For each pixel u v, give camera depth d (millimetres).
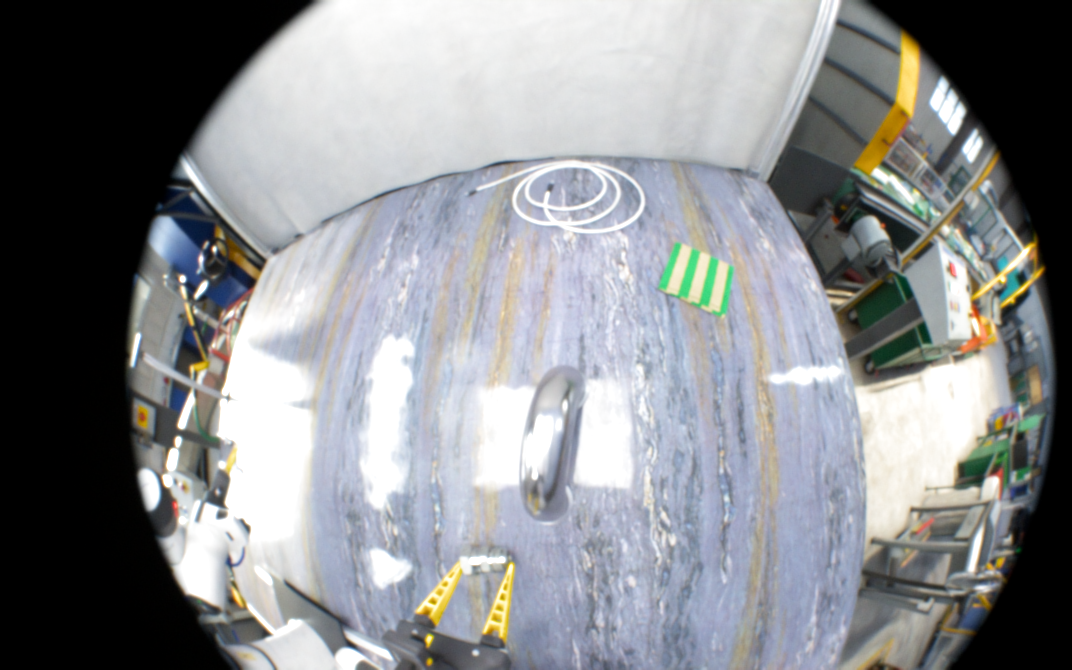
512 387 394
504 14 193
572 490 352
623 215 496
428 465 358
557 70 346
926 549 523
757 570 308
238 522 135
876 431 1221
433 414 381
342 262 486
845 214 816
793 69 248
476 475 356
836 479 343
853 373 1343
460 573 276
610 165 554
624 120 469
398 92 301
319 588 265
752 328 423
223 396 356
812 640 244
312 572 274
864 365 1360
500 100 400
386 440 367
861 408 1272
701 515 339
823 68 424
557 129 494
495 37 244
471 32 219
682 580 310
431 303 438
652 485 353
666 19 212
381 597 283
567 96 411
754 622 277
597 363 404
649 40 268
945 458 1087
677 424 378
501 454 365
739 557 316
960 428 1149
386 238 498
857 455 352
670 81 360
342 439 363
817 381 395
